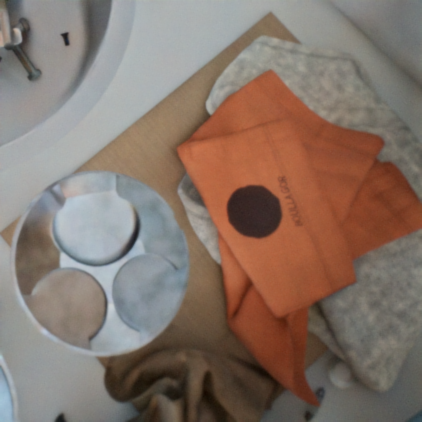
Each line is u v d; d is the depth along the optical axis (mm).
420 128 698
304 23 725
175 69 709
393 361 608
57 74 867
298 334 630
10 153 682
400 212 611
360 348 596
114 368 612
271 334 609
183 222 664
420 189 633
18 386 628
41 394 627
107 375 601
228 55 709
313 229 610
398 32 679
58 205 372
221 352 628
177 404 556
